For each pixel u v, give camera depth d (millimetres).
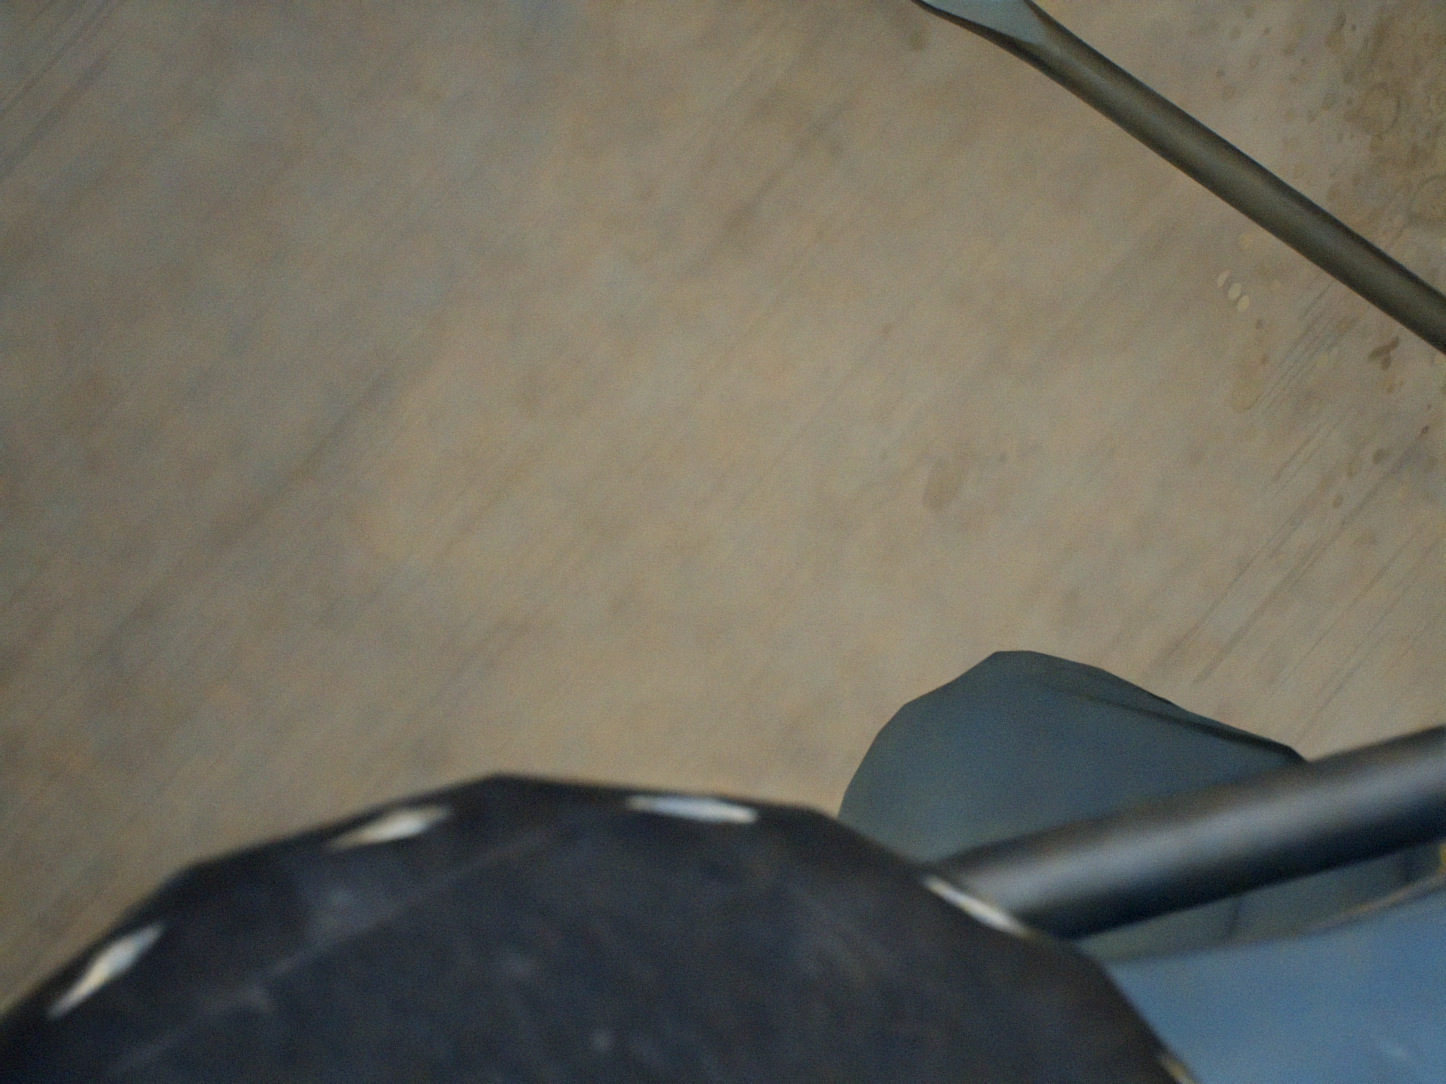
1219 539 260
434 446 237
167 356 229
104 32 224
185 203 228
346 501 235
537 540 241
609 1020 51
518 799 52
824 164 244
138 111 226
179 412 230
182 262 228
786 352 245
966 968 53
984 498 253
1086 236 252
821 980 52
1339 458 263
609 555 243
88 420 228
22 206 224
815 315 245
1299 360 260
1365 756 67
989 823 133
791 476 247
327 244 232
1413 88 260
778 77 241
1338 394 262
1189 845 66
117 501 229
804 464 247
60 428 227
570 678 243
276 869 51
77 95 224
